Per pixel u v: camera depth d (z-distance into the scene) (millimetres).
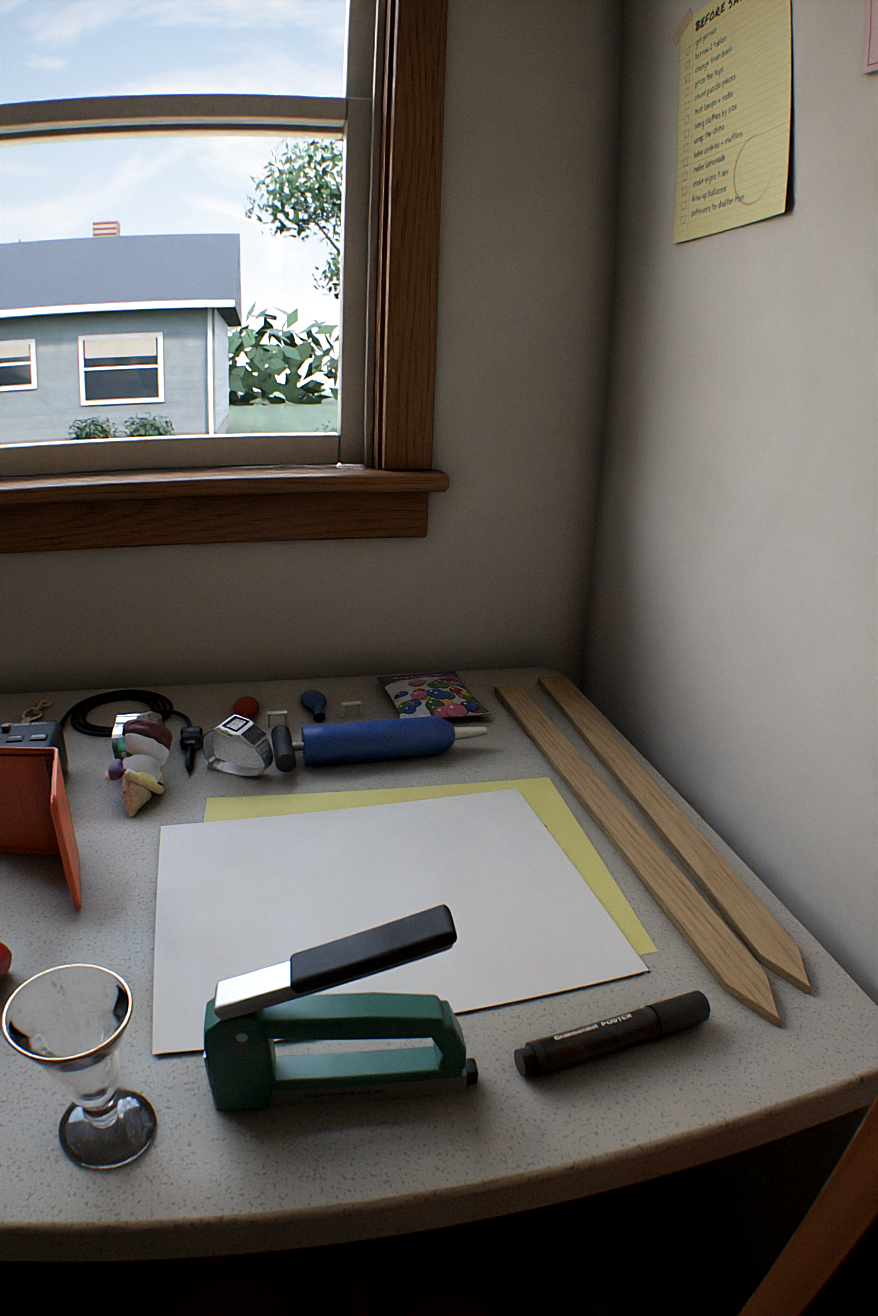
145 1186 359
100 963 524
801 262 608
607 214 936
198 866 643
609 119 887
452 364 969
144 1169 369
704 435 800
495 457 1026
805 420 635
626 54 847
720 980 525
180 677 1038
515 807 756
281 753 787
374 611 1067
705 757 837
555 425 1028
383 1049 471
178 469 988
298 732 900
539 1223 991
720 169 700
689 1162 414
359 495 991
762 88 608
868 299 537
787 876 691
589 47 845
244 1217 350
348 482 951
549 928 587
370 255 924
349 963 385
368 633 1076
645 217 868
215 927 570
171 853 658
